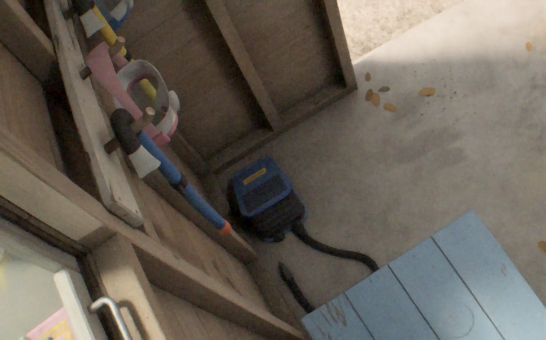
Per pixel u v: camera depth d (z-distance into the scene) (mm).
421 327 1294
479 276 1332
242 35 1571
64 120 799
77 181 732
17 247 511
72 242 609
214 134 1867
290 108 2020
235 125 1901
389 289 1327
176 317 844
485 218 1903
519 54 2124
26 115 639
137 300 624
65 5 867
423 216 1911
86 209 586
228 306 1088
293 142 2020
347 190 1951
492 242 1360
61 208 550
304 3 1620
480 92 2069
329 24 1701
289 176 1975
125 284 631
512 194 1930
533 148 1987
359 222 1910
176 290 891
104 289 630
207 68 1590
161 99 930
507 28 2167
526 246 1865
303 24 1695
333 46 1839
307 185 1961
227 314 1121
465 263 1344
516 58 2118
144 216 820
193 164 1846
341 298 1322
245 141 1978
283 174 1850
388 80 2097
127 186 744
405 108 2054
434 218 1908
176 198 1271
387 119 2041
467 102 2056
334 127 2036
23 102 647
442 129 2021
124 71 927
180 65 1508
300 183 1964
